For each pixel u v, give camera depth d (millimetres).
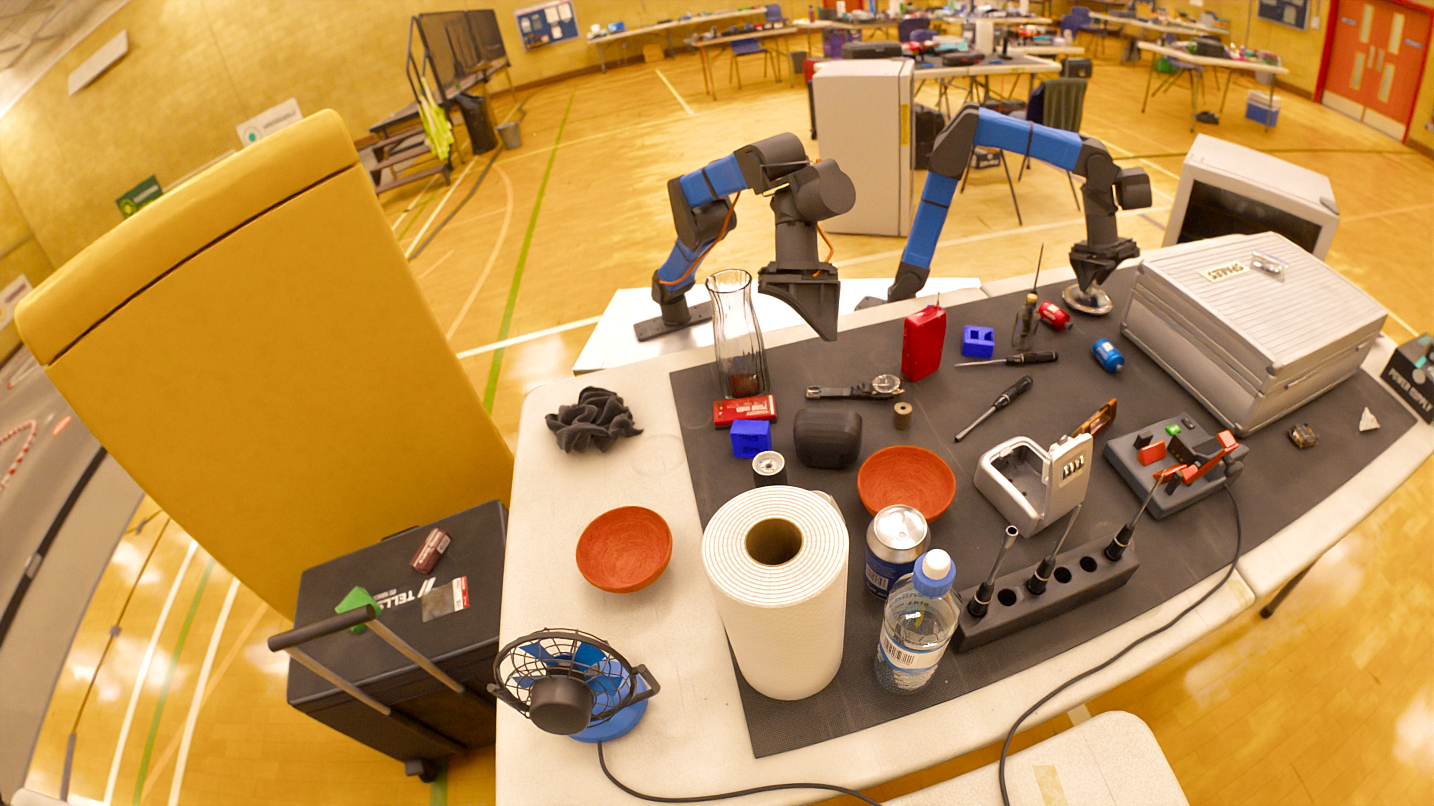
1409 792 500
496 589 951
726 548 412
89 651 1363
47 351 596
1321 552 477
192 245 785
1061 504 572
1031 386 797
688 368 959
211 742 1131
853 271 2560
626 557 680
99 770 973
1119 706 986
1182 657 1019
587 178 4368
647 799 457
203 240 799
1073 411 743
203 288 828
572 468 824
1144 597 513
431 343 1275
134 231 690
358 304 1102
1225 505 566
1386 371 622
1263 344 573
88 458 2567
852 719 492
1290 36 5203
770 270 677
